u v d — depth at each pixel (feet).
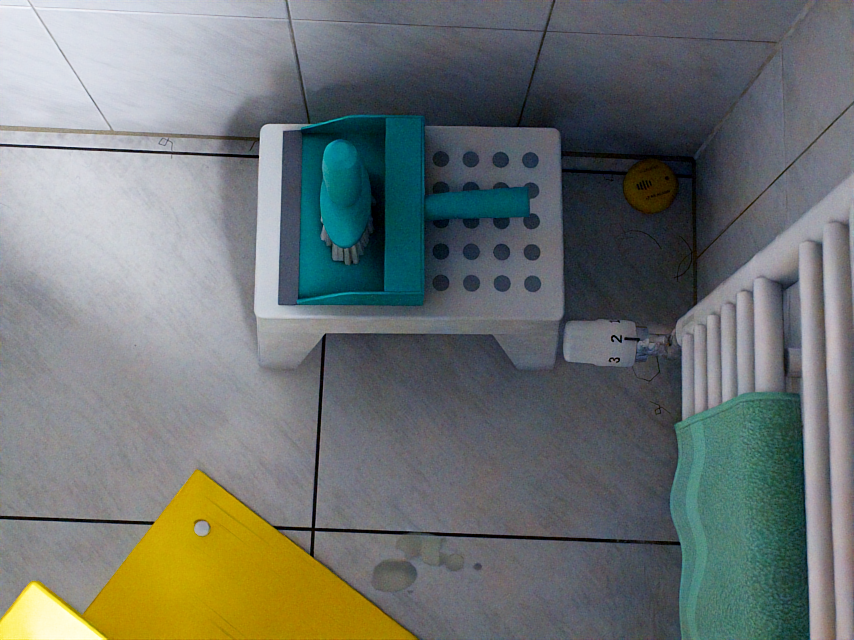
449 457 4.491
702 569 3.111
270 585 4.331
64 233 4.629
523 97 4.222
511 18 3.617
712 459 3.074
